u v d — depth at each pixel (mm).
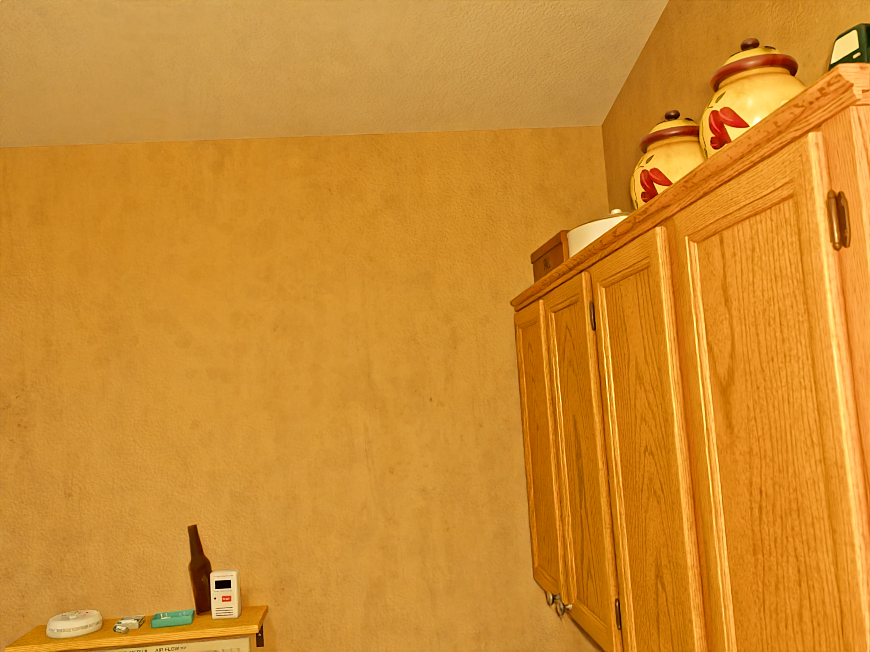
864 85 699
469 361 2285
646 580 1290
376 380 2257
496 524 2245
